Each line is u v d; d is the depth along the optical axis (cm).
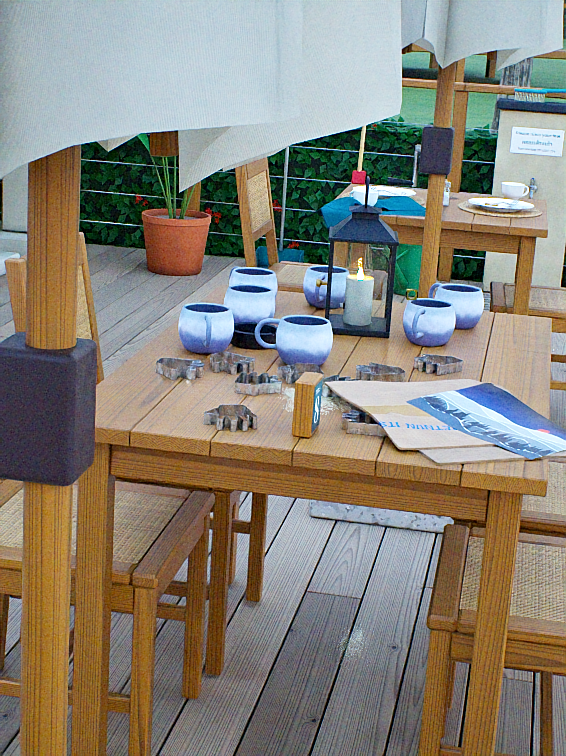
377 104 123.8
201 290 695.9
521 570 258.3
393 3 124.1
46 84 109.0
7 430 132.1
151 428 227.9
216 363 262.8
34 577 137.1
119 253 777.2
